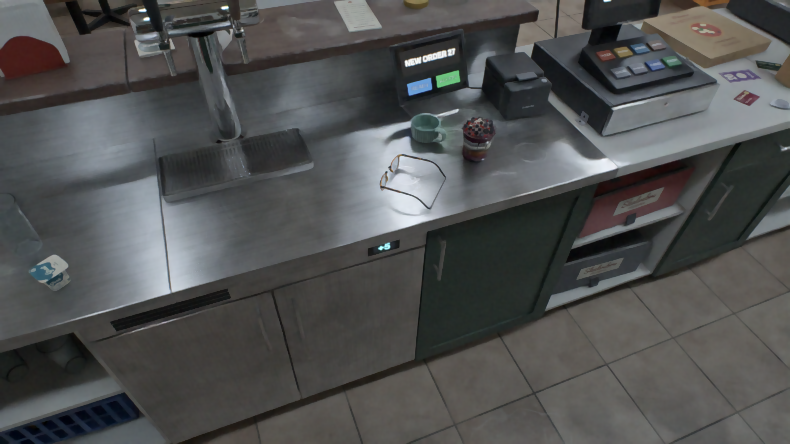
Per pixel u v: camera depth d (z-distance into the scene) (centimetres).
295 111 159.8
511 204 136.2
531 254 165.9
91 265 116.7
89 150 144.7
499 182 138.4
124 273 115.3
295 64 149.7
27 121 132.9
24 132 134.6
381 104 163.2
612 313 216.5
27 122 133.1
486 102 164.9
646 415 186.3
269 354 148.2
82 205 129.9
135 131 145.8
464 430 181.5
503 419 184.4
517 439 179.6
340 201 132.4
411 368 197.6
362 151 146.6
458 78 156.1
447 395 190.3
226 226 125.7
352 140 150.1
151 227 125.1
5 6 120.2
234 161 138.7
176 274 115.3
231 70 138.5
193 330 127.7
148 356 128.3
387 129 154.1
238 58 138.6
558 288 204.4
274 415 184.1
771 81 176.5
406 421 183.4
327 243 122.4
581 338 207.9
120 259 118.1
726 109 164.2
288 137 149.8
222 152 144.6
